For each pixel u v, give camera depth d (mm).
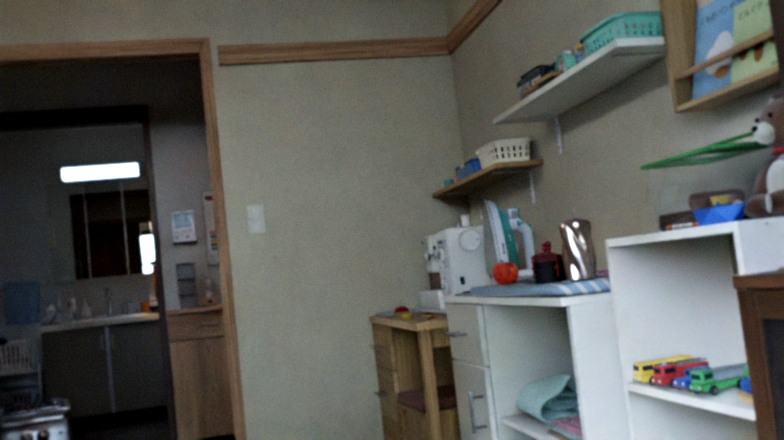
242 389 3090
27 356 5815
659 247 1589
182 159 4787
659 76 1875
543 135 2557
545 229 2610
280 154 3217
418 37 3401
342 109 3294
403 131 3343
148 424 5489
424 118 3370
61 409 4906
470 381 2220
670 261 1591
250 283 3138
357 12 3351
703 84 1637
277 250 3175
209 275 4754
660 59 1851
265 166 3198
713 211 1278
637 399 1544
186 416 4295
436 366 2910
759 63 1437
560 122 2425
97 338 5793
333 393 3167
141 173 6508
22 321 6107
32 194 6305
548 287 1640
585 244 1636
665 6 1690
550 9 2421
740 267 1172
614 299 1560
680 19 1695
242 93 3207
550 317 2147
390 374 2914
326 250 3219
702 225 1300
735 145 1375
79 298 6305
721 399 1283
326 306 3196
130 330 5849
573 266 1642
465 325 2218
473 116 3214
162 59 3227
